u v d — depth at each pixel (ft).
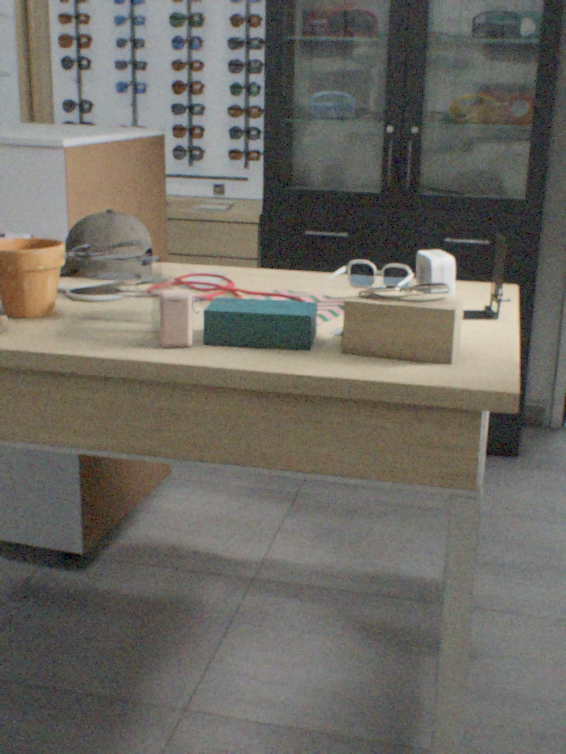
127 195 8.853
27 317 5.793
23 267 5.622
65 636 7.840
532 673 7.482
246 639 7.848
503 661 7.627
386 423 4.966
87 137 8.056
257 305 5.386
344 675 7.406
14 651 7.627
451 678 5.286
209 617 8.152
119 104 12.723
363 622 8.125
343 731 6.778
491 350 5.325
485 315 6.059
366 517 10.048
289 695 7.155
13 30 12.762
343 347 5.193
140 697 7.099
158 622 8.064
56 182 7.820
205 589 8.590
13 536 8.930
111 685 7.230
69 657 7.563
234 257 12.856
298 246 11.376
